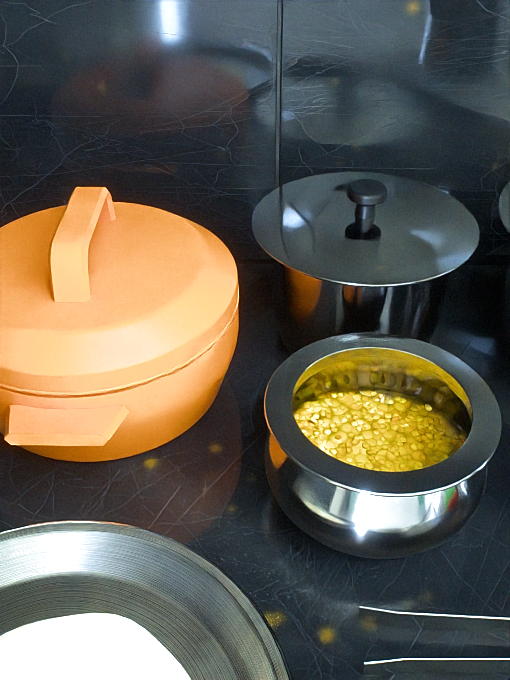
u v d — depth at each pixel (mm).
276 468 436
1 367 443
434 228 542
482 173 645
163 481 493
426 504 403
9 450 515
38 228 533
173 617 405
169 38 580
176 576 413
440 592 428
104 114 618
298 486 420
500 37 576
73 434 433
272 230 544
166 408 477
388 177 609
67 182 656
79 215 481
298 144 631
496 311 639
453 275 682
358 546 411
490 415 425
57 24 575
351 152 635
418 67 591
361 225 538
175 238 523
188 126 623
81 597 415
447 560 445
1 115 619
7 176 653
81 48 585
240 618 387
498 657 384
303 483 417
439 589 430
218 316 480
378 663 382
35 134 629
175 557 414
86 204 493
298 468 420
